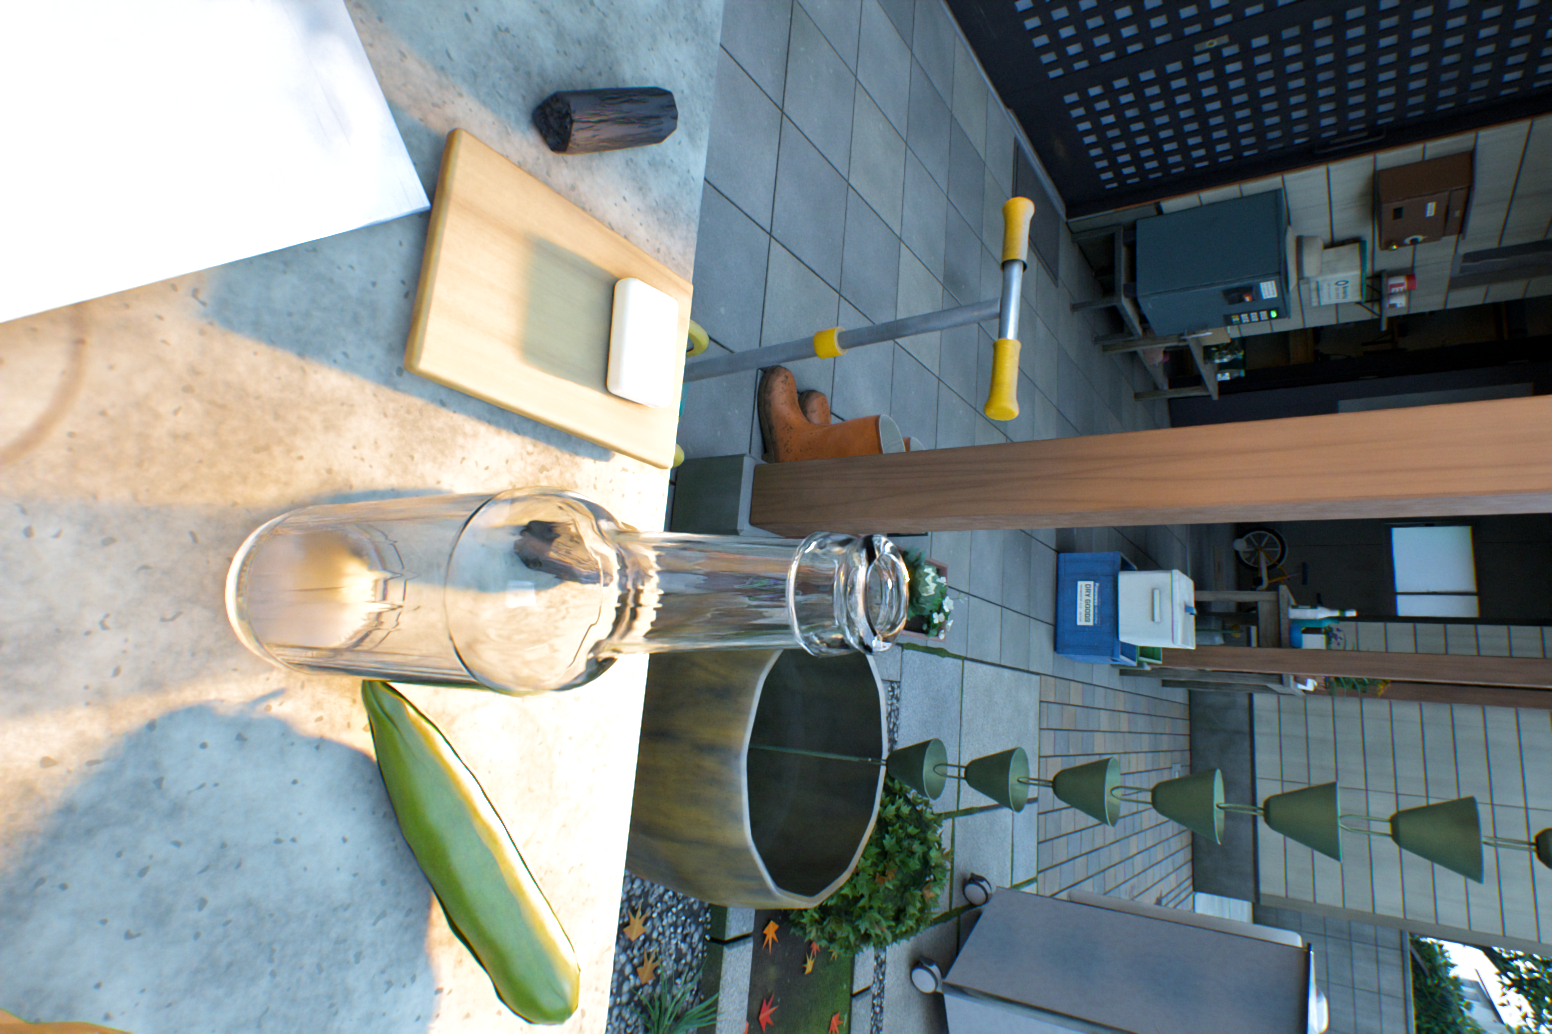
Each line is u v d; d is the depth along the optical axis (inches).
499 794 15.26
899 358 92.42
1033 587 126.95
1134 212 147.66
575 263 16.45
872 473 52.54
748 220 69.82
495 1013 14.97
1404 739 208.96
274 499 12.31
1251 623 197.25
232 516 11.84
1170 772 208.41
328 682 12.83
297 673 12.46
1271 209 137.51
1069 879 134.68
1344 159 130.72
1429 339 225.14
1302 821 32.67
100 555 10.57
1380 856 206.47
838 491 53.58
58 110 10.09
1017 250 41.31
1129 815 170.86
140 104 10.79
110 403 10.73
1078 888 138.61
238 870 11.69
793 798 53.44
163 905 10.94
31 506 10.04
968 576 105.75
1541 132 120.35
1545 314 213.08
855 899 62.77
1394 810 206.97
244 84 11.84
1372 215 142.75
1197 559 261.20
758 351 49.18
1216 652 154.64
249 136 11.86
